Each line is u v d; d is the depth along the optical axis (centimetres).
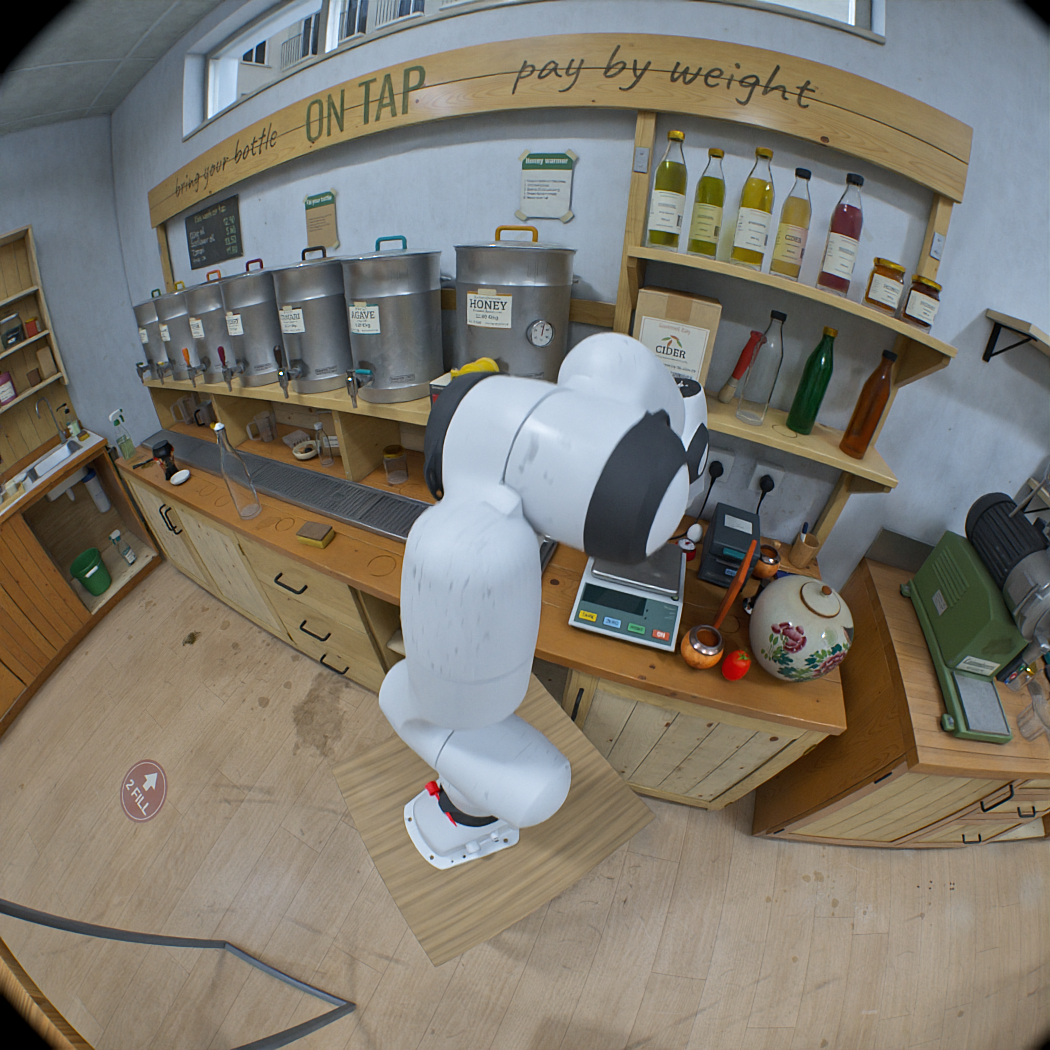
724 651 83.4
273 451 138.4
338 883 92.3
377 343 87.6
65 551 144.6
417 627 26.3
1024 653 48.8
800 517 108.6
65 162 59.8
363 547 101.3
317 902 85.5
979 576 64.0
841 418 87.8
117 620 150.4
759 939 82.0
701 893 97.6
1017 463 68.3
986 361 60.3
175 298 103.8
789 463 100.8
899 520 95.5
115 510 178.8
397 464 133.7
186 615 163.4
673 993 71.4
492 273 69.9
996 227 41.2
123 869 67.0
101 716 109.1
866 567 103.2
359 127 70.6
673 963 79.5
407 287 81.4
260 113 73.3
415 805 57.3
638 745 98.8
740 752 86.6
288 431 151.7
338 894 89.4
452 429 29.2
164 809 92.0
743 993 67.8
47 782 73.9
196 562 148.9
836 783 81.0
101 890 56.0
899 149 40.5
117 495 161.1
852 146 45.2
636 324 74.0
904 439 82.8
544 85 57.1
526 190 79.8
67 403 128.0
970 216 43.7
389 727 140.1
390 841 56.3
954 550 75.4
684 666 80.3
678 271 82.6
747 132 56.2
